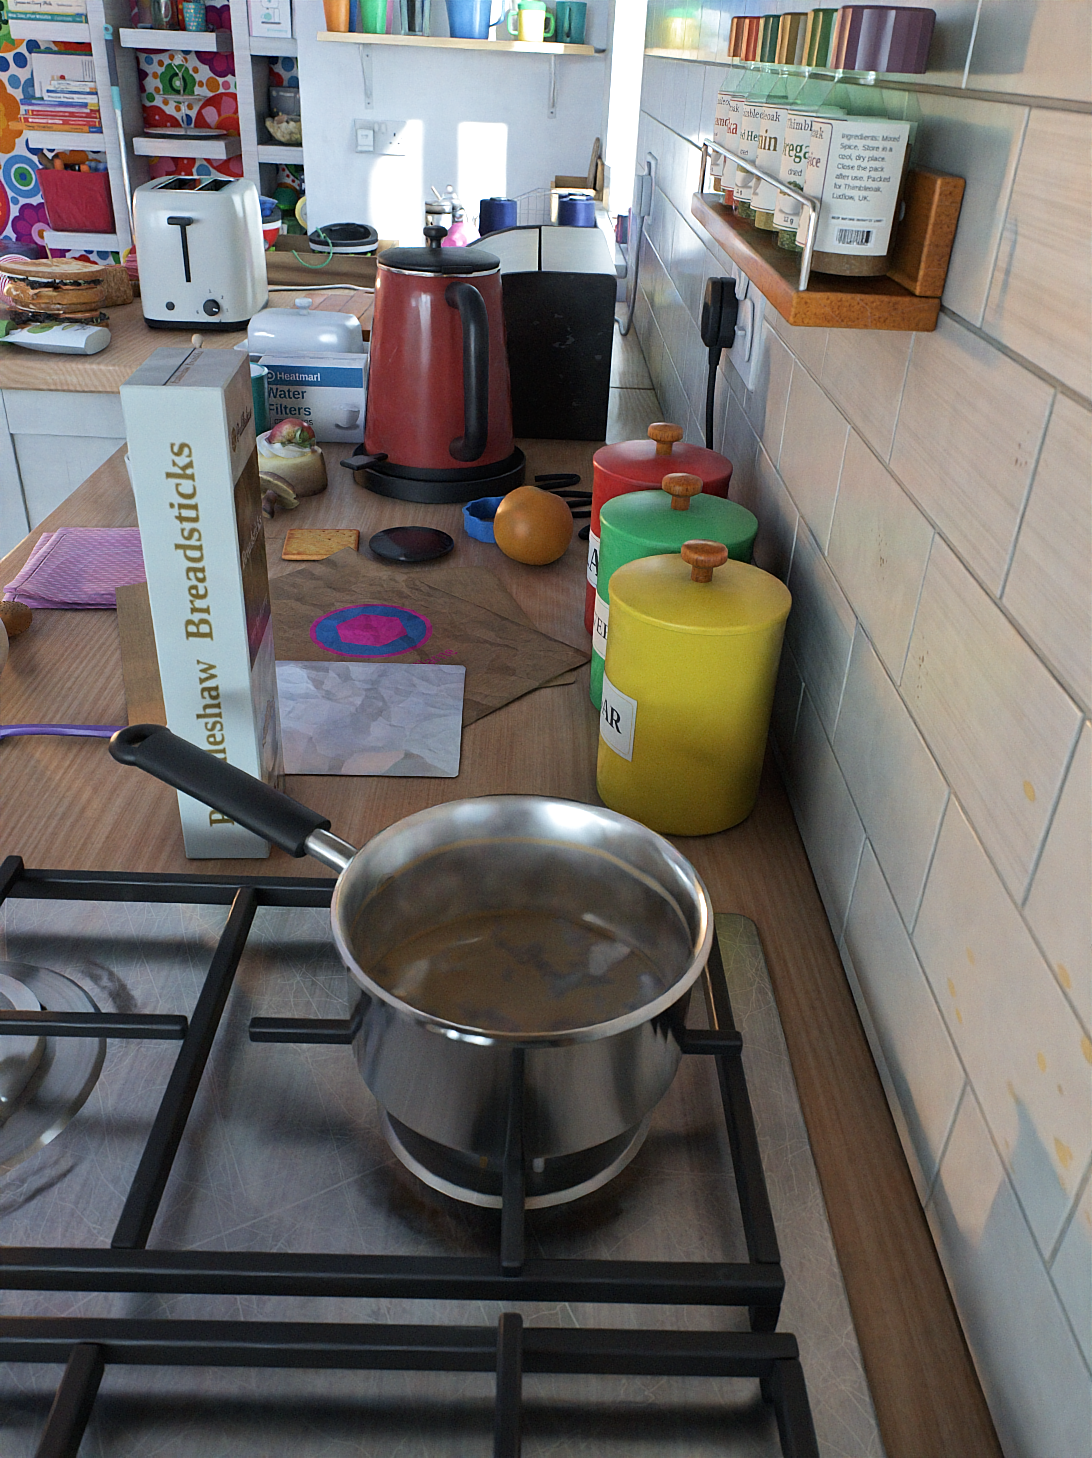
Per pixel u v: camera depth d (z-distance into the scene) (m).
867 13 0.442
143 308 1.735
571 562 1.030
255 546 0.595
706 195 0.775
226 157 3.823
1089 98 0.355
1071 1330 0.341
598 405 1.325
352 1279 0.394
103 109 3.726
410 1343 0.373
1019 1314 0.373
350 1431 0.376
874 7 0.441
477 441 1.071
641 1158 0.473
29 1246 0.427
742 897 0.632
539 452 1.303
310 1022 0.481
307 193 3.334
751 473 0.868
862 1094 0.515
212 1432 0.373
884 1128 0.499
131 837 0.654
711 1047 0.484
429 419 1.114
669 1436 0.379
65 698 0.784
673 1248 0.438
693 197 0.785
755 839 0.679
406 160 3.292
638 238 1.712
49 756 0.722
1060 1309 0.347
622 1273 0.398
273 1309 0.410
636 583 0.641
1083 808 0.343
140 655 0.840
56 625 0.878
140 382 0.513
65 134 3.762
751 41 0.659
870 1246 0.449
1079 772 0.346
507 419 1.162
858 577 0.582
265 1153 0.467
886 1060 0.512
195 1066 0.470
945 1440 0.387
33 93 3.946
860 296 0.474
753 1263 0.404
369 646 0.865
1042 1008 0.365
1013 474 0.401
